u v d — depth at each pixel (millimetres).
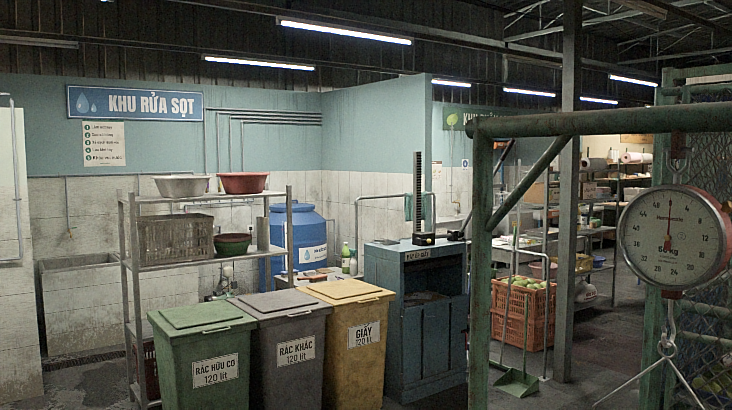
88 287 4720
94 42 4328
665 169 2121
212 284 6101
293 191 6632
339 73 6952
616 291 6780
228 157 6102
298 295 3393
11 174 3600
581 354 4647
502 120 1275
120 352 4729
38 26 4924
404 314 3680
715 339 1876
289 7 6414
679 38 10753
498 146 8473
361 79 7164
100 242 5352
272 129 6401
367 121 5969
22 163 3635
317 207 6855
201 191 3614
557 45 9708
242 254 3830
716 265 890
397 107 5518
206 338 2782
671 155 955
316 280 4139
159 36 5606
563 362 4044
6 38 3953
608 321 5559
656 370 2199
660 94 1949
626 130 1025
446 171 8163
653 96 11979
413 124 5327
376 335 3493
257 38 6243
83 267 4696
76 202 5191
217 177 6041
